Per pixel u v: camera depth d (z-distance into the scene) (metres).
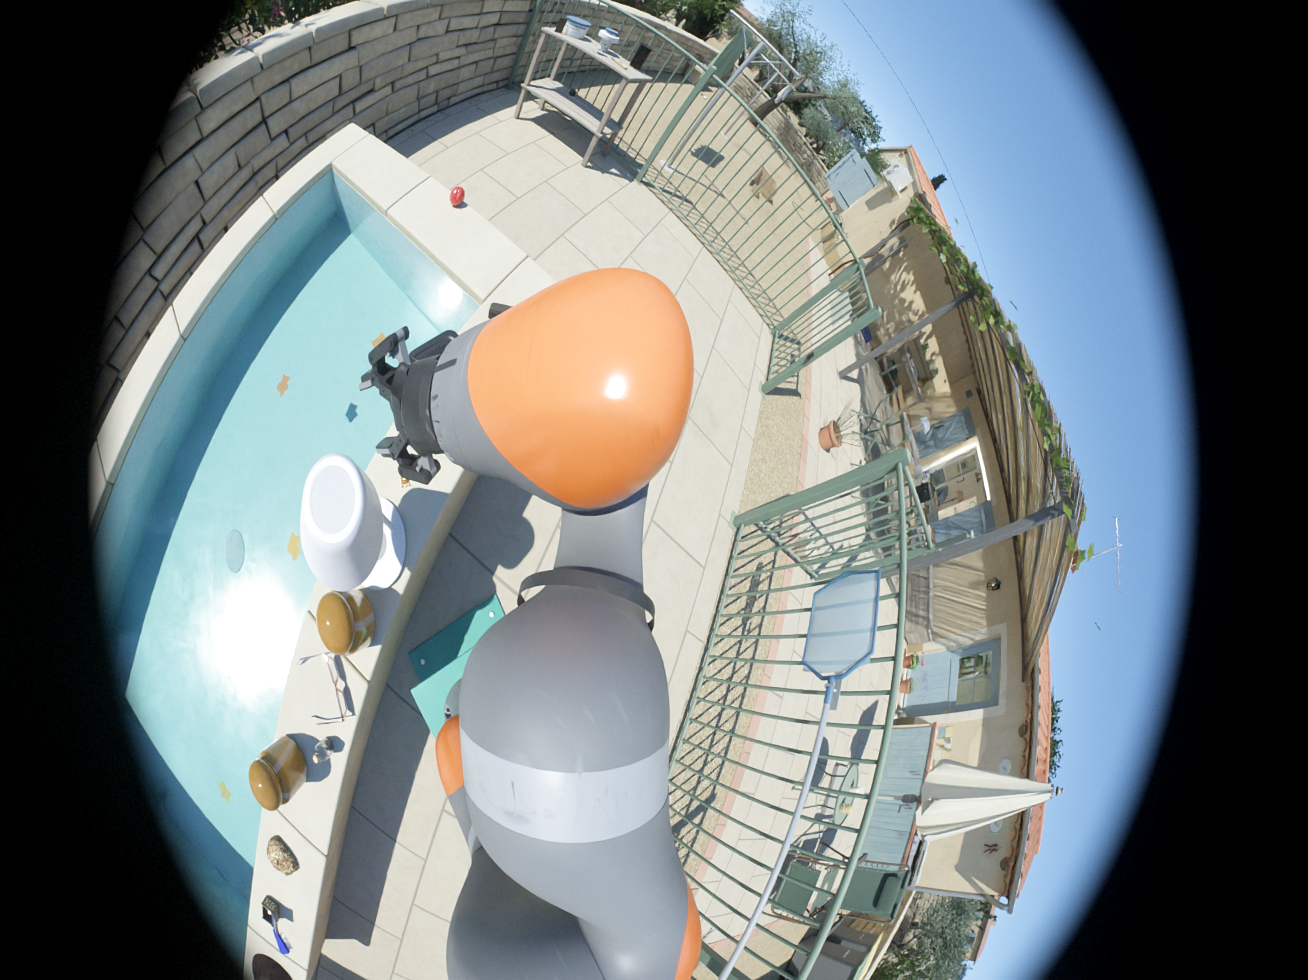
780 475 2.380
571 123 2.096
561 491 0.201
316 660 0.410
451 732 0.390
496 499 1.276
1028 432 1.306
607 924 0.104
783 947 1.402
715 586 1.801
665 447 0.184
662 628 1.567
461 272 0.843
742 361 2.423
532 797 0.105
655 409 0.164
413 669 0.928
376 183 0.660
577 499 0.206
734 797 1.555
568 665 0.138
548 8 1.249
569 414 0.162
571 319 0.165
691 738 1.511
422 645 0.967
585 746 0.118
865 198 4.746
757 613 1.449
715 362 2.224
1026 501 1.623
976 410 4.009
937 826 0.952
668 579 1.645
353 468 0.352
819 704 2.177
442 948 0.471
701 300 2.320
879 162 4.585
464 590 1.125
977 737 1.894
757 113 6.136
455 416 0.196
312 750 0.320
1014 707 1.473
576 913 0.102
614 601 0.204
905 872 0.981
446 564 1.105
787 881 1.479
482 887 0.143
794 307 3.384
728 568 1.885
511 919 0.115
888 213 3.745
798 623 2.174
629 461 0.179
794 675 2.047
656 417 0.166
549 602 0.187
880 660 0.796
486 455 0.203
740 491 2.075
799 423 2.739
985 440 3.631
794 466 2.528
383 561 0.583
